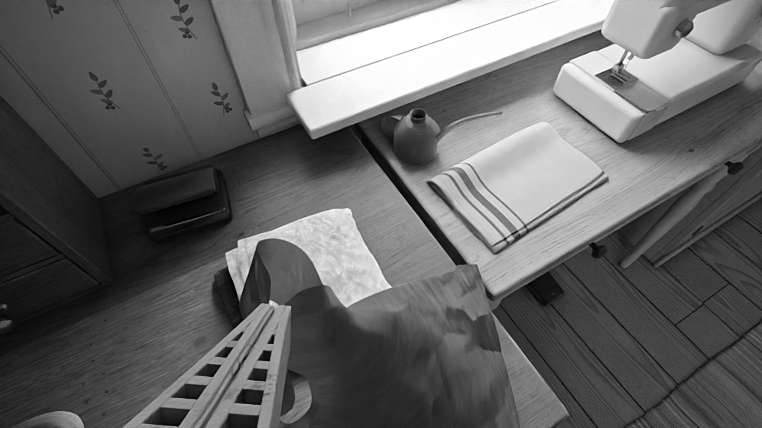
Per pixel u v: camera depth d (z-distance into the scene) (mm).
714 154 688
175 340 491
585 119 741
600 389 1159
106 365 474
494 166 650
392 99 650
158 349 485
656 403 1137
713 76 703
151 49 529
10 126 454
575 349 1226
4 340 492
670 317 1285
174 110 605
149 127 604
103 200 619
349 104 641
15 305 480
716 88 736
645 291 1338
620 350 1224
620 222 610
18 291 468
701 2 557
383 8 786
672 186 647
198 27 539
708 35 731
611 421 1110
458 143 705
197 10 524
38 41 463
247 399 102
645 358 1210
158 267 551
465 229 599
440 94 784
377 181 641
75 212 518
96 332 497
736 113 750
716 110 755
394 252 564
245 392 102
